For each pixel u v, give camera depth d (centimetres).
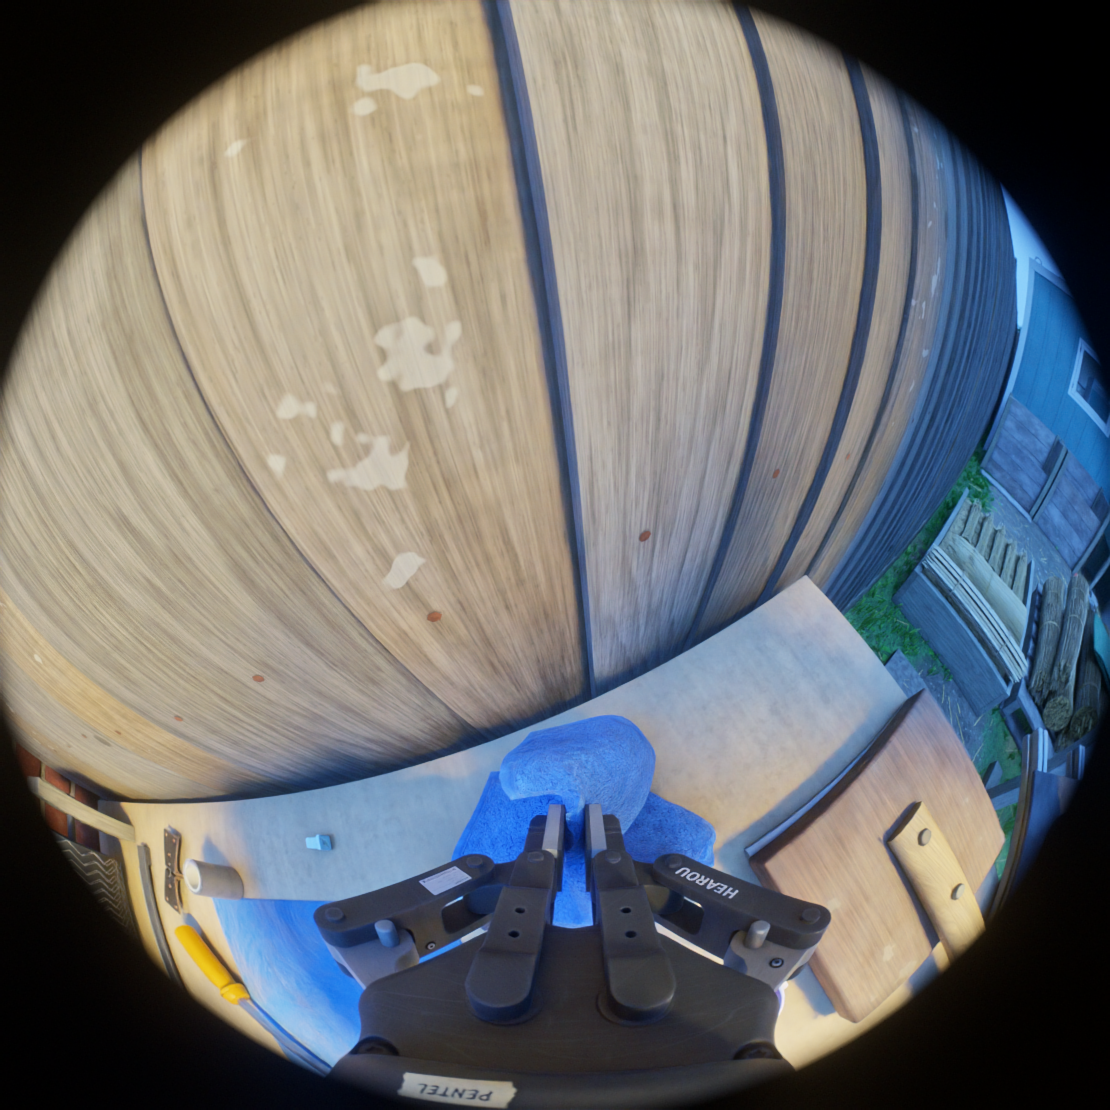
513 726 27.0
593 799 13.3
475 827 17.2
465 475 11.2
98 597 6.0
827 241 8.5
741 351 11.8
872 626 98.1
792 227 7.6
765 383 13.3
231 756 15.6
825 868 10.7
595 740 16.8
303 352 6.4
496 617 16.6
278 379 6.4
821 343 12.7
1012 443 108.7
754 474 16.8
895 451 25.6
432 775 22.0
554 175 5.3
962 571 77.4
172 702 10.7
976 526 98.3
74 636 5.1
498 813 17.6
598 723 19.0
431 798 20.7
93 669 6.3
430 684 17.6
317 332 6.3
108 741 9.1
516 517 13.3
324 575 10.7
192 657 9.8
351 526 10.1
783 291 9.8
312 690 14.8
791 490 20.9
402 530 11.2
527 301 8.4
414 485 10.5
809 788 17.1
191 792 17.9
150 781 13.7
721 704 23.3
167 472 6.2
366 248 5.5
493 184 5.6
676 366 11.0
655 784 20.2
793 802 16.8
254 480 7.6
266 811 18.4
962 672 66.4
